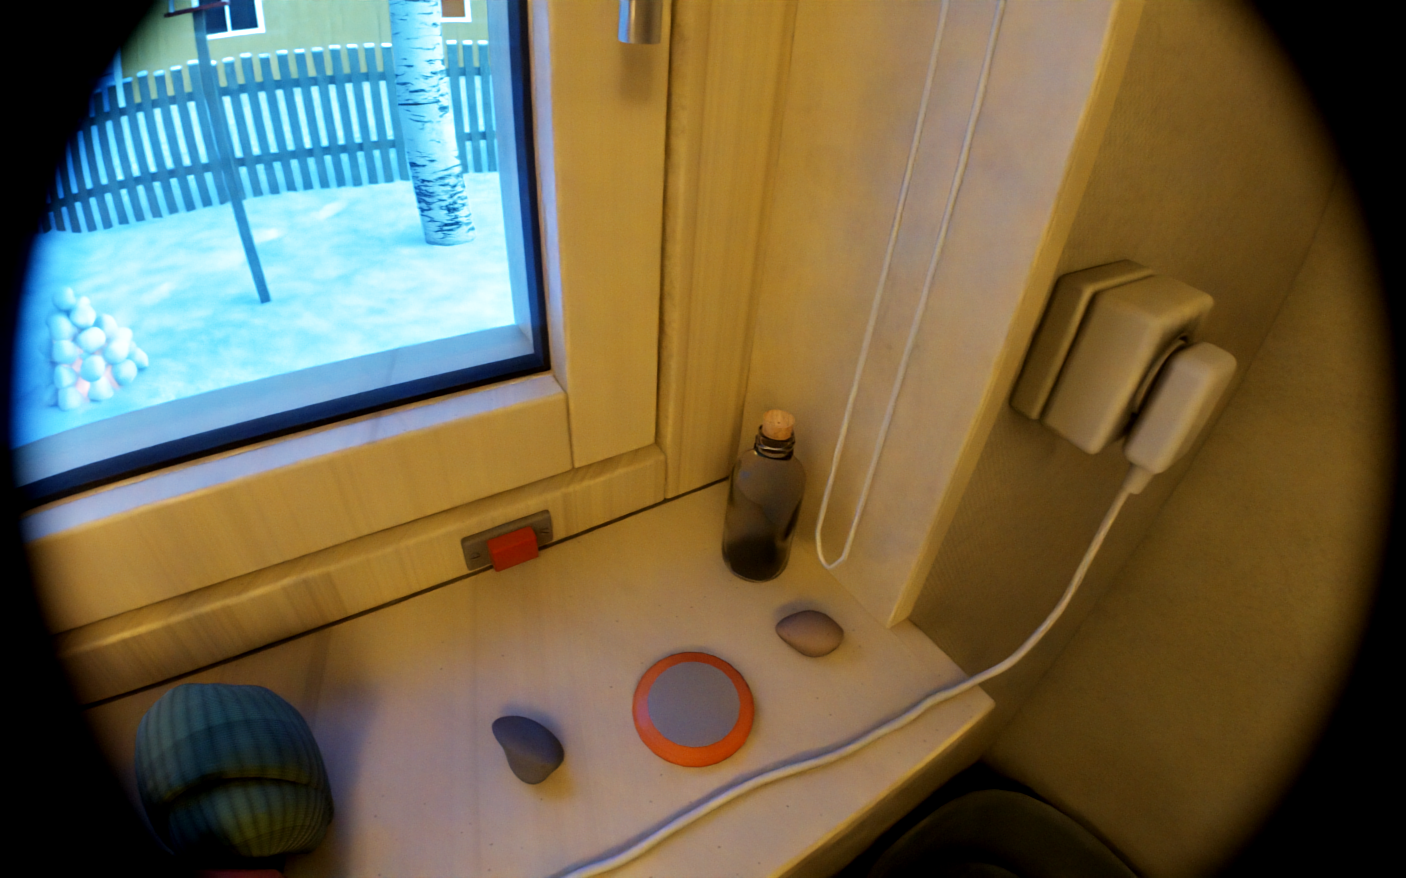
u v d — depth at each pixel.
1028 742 1.078
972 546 0.359
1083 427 0.243
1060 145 0.179
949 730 0.272
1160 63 0.200
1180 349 0.233
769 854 0.224
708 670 0.283
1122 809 0.926
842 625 0.317
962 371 0.234
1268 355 0.625
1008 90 0.187
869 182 0.247
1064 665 0.974
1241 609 0.711
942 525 0.278
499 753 0.248
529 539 0.314
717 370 0.346
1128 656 0.869
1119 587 0.859
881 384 0.273
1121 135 0.210
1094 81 0.164
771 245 0.311
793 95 0.269
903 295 0.249
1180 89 0.219
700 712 0.266
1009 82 0.186
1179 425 0.224
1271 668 0.685
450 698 0.266
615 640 0.299
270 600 0.263
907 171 0.203
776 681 0.288
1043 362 0.251
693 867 0.219
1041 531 0.437
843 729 0.270
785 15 0.251
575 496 0.337
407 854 0.211
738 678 0.281
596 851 0.221
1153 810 0.874
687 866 0.219
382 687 0.266
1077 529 0.510
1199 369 0.213
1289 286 0.572
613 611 0.313
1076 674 0.957
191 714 0.186
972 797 1.008
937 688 0.290
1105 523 0.276
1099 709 0.932
